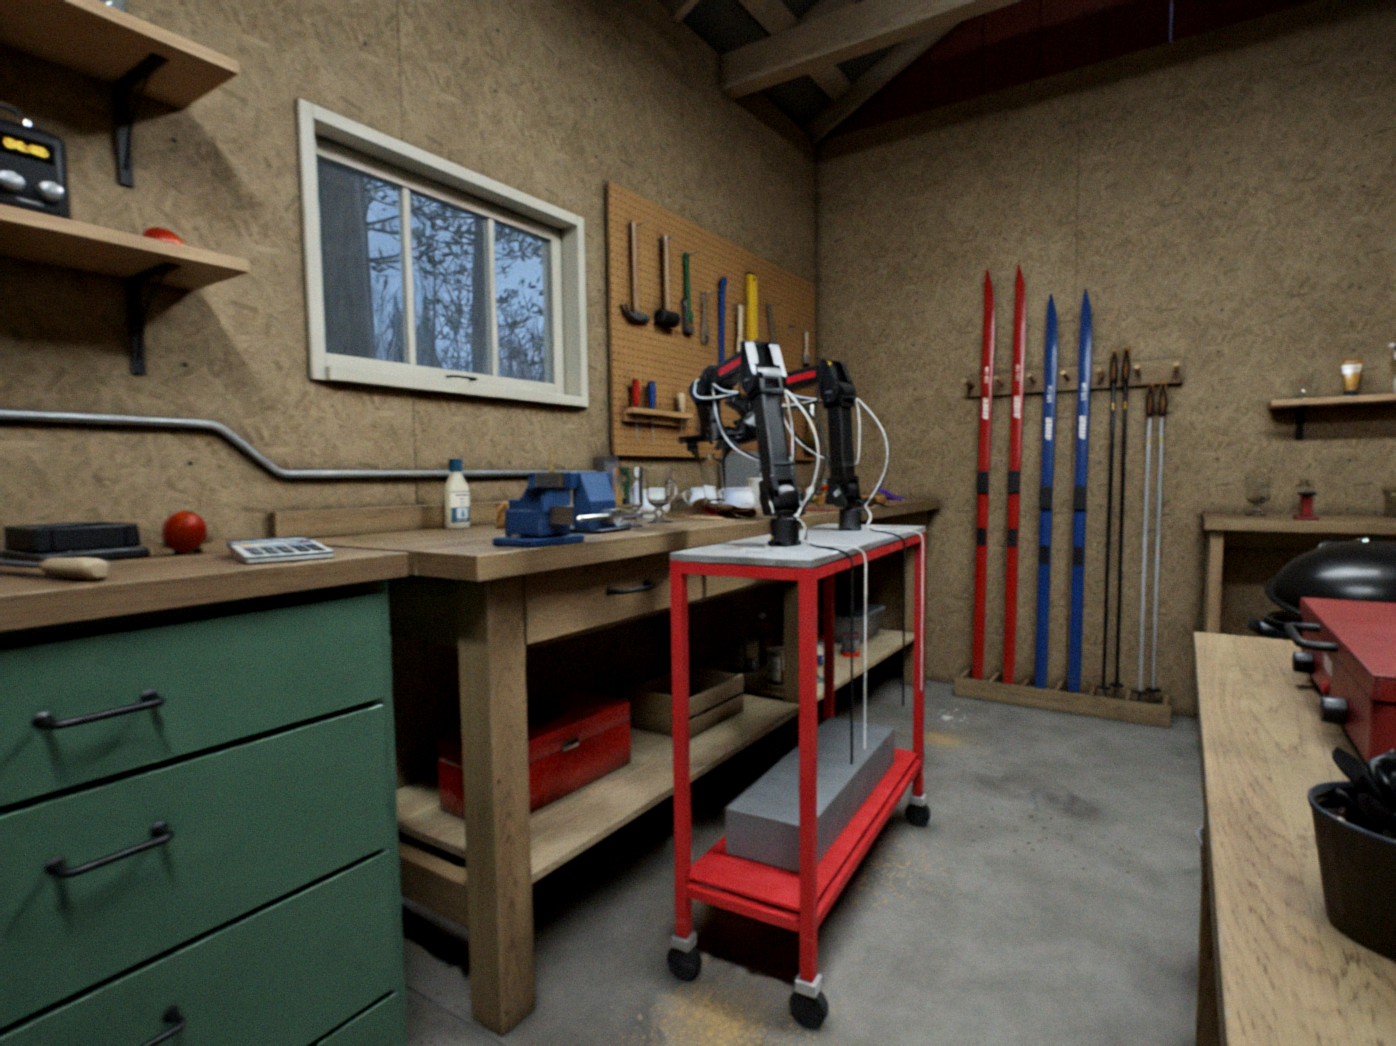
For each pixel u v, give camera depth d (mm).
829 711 2226
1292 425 2791
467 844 1356
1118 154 3043
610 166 2434
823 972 1503
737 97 3039
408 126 1802
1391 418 2638
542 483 1320
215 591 895
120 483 1333
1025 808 2225
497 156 2036
